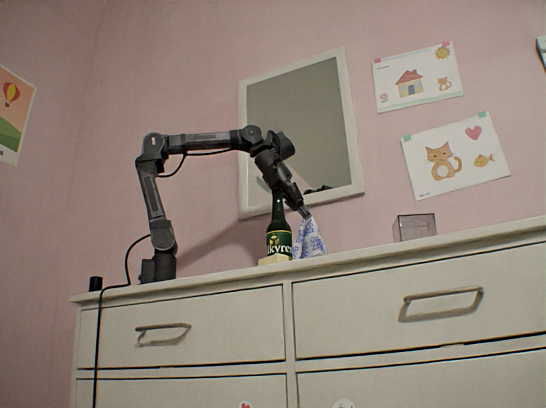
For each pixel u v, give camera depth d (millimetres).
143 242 1728
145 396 970
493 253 759
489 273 751
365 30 1602
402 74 1472
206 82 1871
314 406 807
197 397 915
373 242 1331
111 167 1960
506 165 1226
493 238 767
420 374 747
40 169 1908
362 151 1446
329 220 1417
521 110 1258
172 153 1287
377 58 1538
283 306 907
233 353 913
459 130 1323
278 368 861
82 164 2063
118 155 1965
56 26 2126
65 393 1659
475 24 1415
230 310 949
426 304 782
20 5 1925
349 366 804
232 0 1986
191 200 1691
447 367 731
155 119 1935
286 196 1254
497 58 1343
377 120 1459
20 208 1777
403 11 1557
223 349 926
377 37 1569
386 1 1605
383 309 812
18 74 1871
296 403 823
